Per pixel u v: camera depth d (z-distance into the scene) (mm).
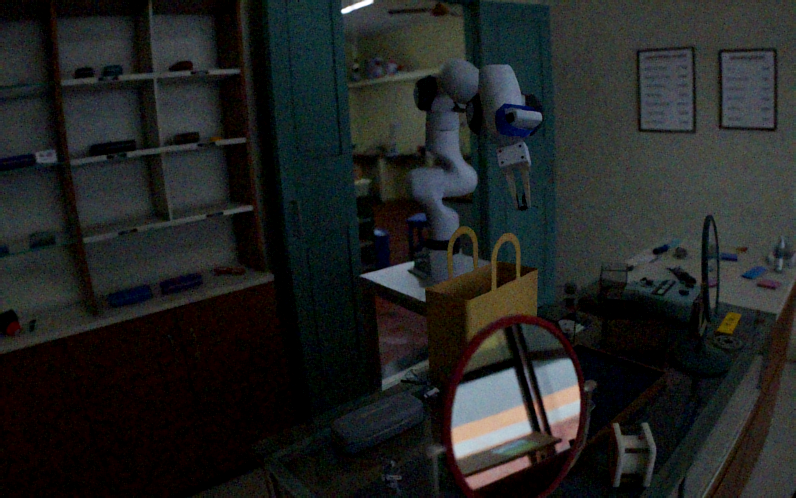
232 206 1877
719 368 864
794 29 2052
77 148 1592
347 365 2450
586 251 3388
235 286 1791
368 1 6039
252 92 2024
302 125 2036
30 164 1362
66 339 1414
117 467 1561
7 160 1307
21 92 1427
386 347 3171
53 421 1400
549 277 3333
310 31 2022
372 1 6162
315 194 2141
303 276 2105
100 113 1627
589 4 2943
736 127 2422
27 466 1344
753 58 2255
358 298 2485
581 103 3173
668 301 1112
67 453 1437
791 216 2286
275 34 1838
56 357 1396
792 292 1341
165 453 1682
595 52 3003
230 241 2054
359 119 9724
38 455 1369
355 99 9618
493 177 3044
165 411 1669
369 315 1851
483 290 1058
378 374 1922
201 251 1974
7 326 1336
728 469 978
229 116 1891
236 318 1820
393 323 3552
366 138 9676
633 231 3079
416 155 8362
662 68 2679
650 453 589
